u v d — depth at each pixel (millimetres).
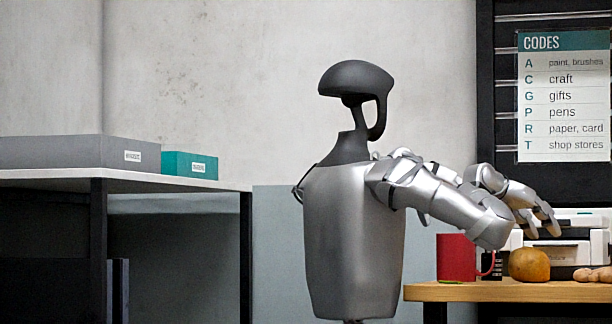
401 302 3495
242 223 3546
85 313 2892
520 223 2882
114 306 2961
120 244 3719
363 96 2765
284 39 3617
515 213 2864
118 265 2963
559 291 2702
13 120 3299
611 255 3355
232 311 3621
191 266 3659
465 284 2780
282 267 3588
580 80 3350
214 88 3666
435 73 3500
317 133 3580
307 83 3594
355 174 2669
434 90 3498
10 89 3289
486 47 3403
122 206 3723
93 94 3702
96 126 3716
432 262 3478
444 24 3499
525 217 2867
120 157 2926
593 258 2979
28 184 3066
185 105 3686
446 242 2953
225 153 3648
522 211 2864
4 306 2945
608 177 3321
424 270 3483
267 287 3597
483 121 3397
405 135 3514
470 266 2953
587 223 2989
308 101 3591
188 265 3661
